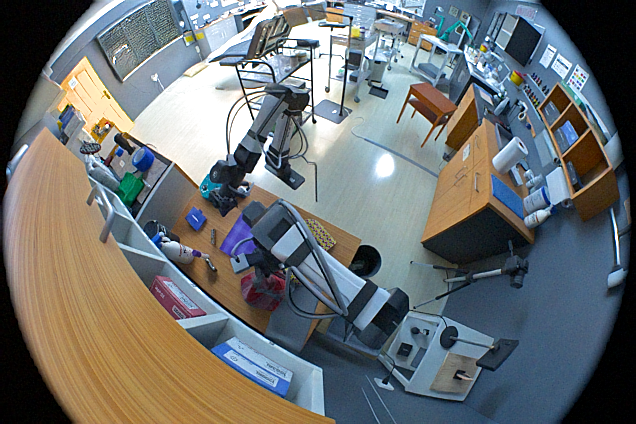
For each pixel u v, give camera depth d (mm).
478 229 900
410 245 1546
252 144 534
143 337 73
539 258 553
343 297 255
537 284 507
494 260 976
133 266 202
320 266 249
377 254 1290
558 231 443
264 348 235
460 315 1071
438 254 1492
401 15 2595
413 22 2483
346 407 374
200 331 177
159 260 255
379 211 1646
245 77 1151
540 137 642
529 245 669
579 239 270
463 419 332
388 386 618
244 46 1808
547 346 260
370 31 1389
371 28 1350
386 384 642
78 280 52
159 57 1894
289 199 1686
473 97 1226
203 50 2588
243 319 649
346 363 796
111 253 115
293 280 667
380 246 1547
